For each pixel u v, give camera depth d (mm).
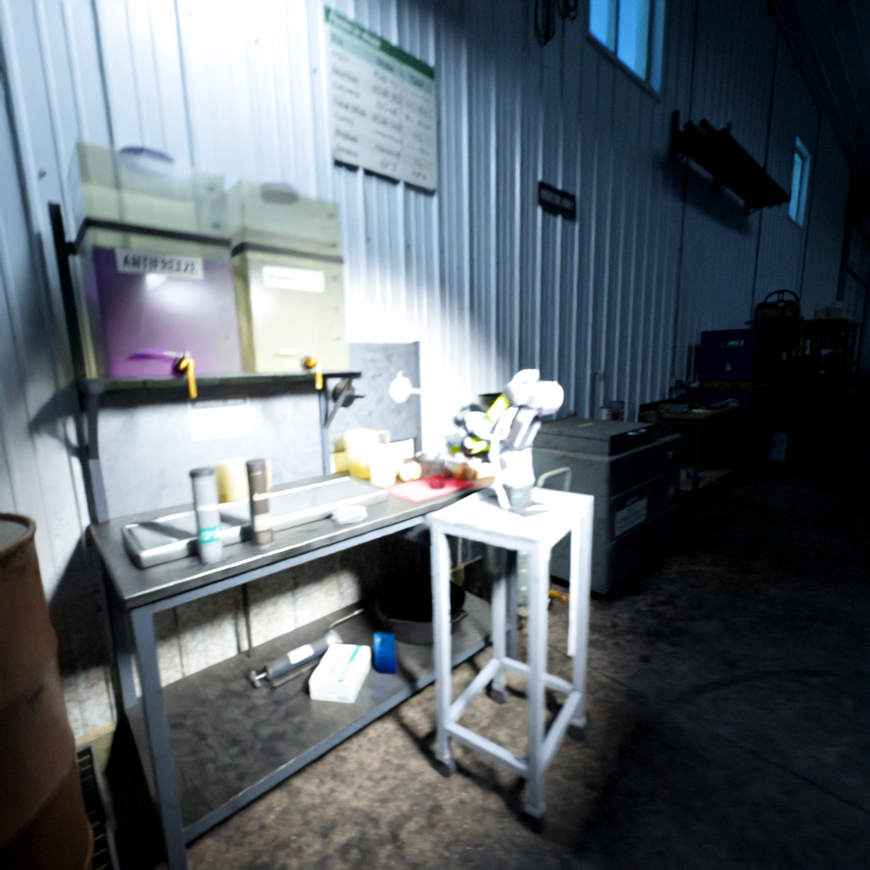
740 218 5610
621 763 1547
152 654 1030
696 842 1290
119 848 1312
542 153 2816
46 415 1374
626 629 2305
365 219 2024
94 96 1368
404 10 2061
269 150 1729
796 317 6385
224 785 1241
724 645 2160
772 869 1218
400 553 2402
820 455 6066
